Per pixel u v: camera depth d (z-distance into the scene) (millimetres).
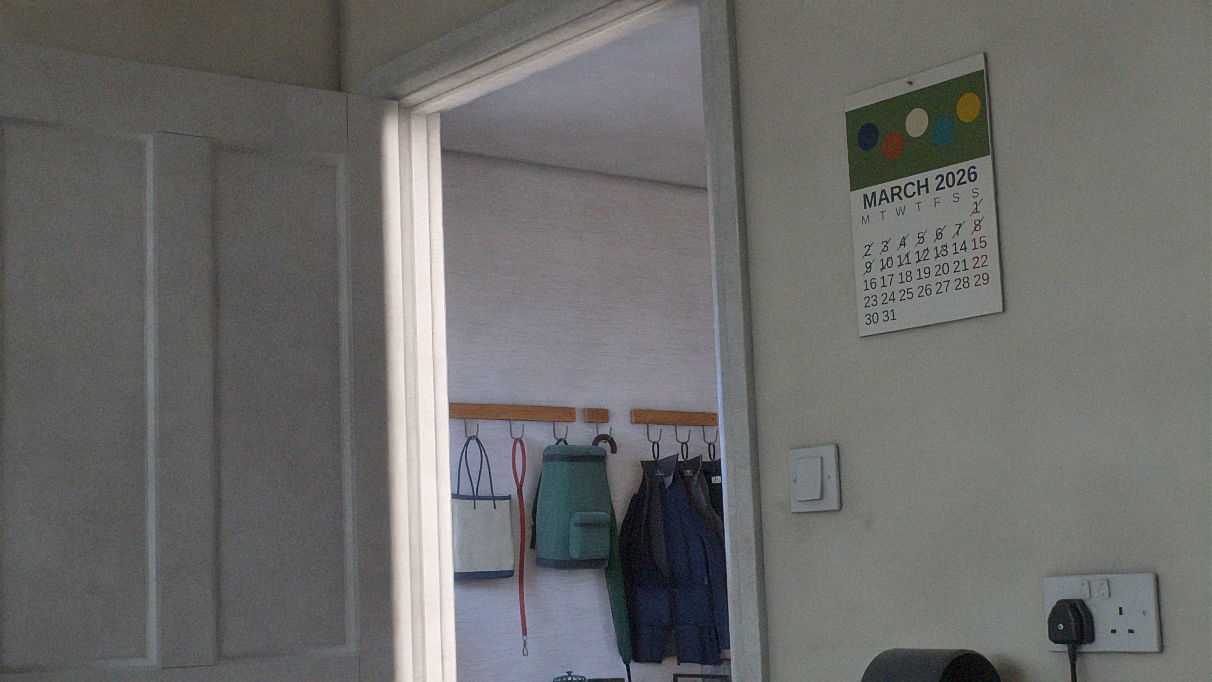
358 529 2925
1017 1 2035
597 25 2720
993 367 2036
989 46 2065
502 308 5951
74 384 2666
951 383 2084
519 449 5920
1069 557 1938
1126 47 1914
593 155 6037
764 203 2353
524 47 2818
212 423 2789
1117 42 1923
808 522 2258
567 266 6162
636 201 6417
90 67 2736
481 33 2876
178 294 2779
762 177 2359
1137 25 1904
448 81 2993
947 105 2103
